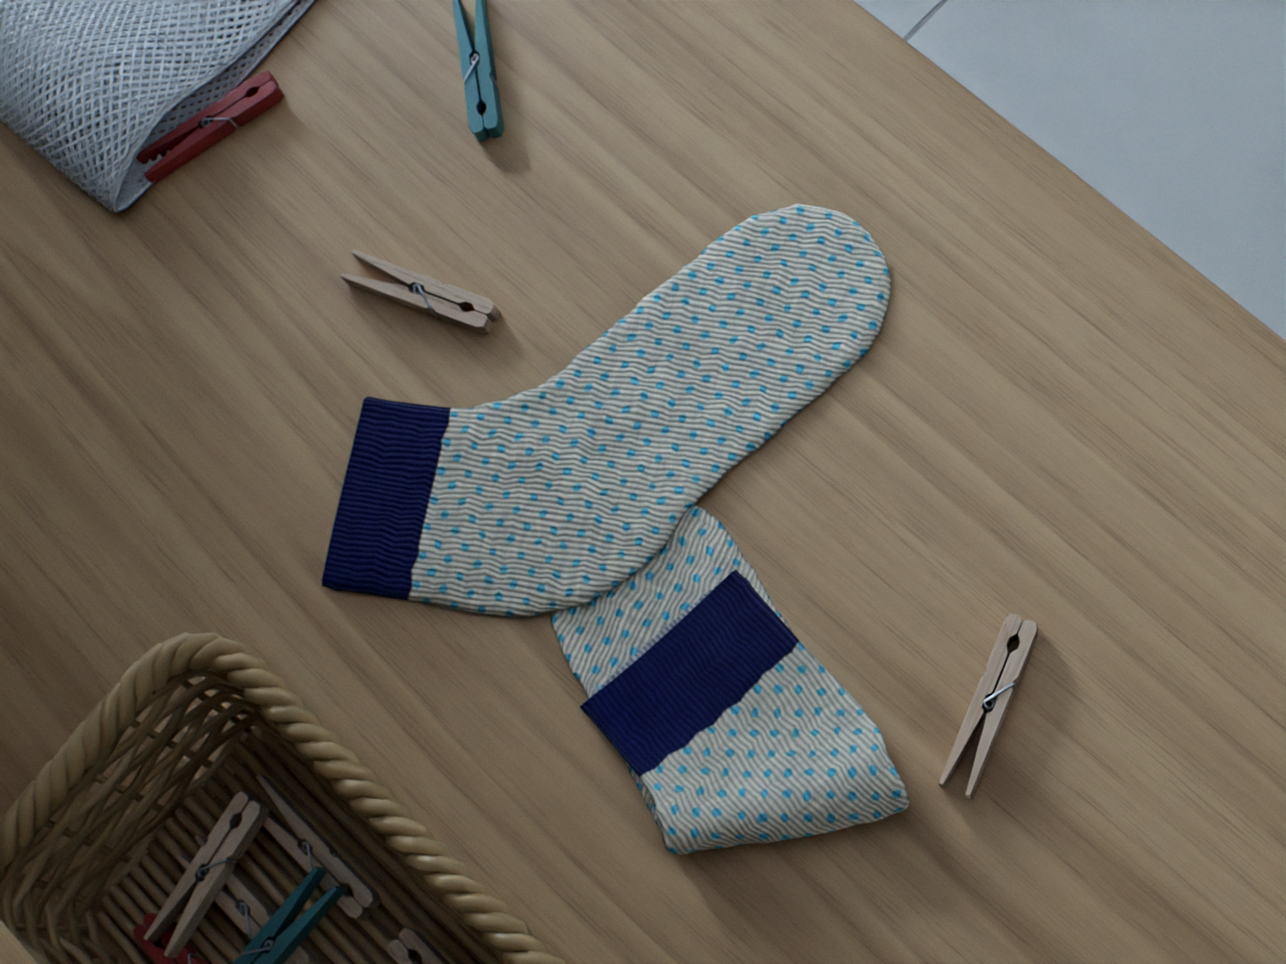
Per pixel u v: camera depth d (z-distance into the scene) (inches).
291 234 34.51
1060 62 73.90
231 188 34.75
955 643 32.64
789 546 33.05
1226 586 32.82
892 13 74.48
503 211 34.54
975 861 31.82
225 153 34.92
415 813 32.06
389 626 32.80
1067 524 33.09
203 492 33.39
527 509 33.10
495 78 35.06
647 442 33.36
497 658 32.66
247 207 34.65
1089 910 31.62
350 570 32.89
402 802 32.10
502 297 34.15
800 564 32.98
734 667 32.32
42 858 29.91
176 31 34.79
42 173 34.92
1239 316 33.90
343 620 32.83
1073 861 31.80
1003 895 31.69
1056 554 32.97
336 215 34.58
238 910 31.13
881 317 33.86
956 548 33.01
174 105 34.25
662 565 32.86
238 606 32.91
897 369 33.75
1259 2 74.41
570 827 31.99
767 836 31.43
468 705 32.47
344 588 32.87
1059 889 31.70
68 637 32.80
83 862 30.68
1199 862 31.78
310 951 31.21
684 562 32.87
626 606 32.71
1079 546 33.00
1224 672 32.49
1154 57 73.91
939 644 32.64
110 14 34.77
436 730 32.38
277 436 33.61
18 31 34.31
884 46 35.18
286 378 33.86
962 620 32.73
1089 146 73.08
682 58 35.18
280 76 35.27
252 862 31.76
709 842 31.39
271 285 34.28
